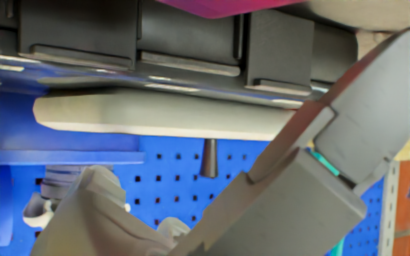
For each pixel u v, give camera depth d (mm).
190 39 218
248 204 103
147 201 690
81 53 173
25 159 379
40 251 133
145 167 682
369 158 107
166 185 710
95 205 142
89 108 246
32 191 577
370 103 103
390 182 1137
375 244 1141
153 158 690
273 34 237
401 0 228
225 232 104
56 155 397
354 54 292
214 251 106
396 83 104
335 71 283
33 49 163
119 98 237
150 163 687
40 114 301
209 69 219
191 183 742
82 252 117
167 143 704
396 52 103
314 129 104
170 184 715
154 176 694
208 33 224
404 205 1310
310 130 104
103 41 184
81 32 178
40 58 171
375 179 111
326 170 103
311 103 111
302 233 106
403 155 492
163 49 210
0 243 403
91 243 119
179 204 730
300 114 112
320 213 104
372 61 102
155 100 253
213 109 288
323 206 104
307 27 252
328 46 277
